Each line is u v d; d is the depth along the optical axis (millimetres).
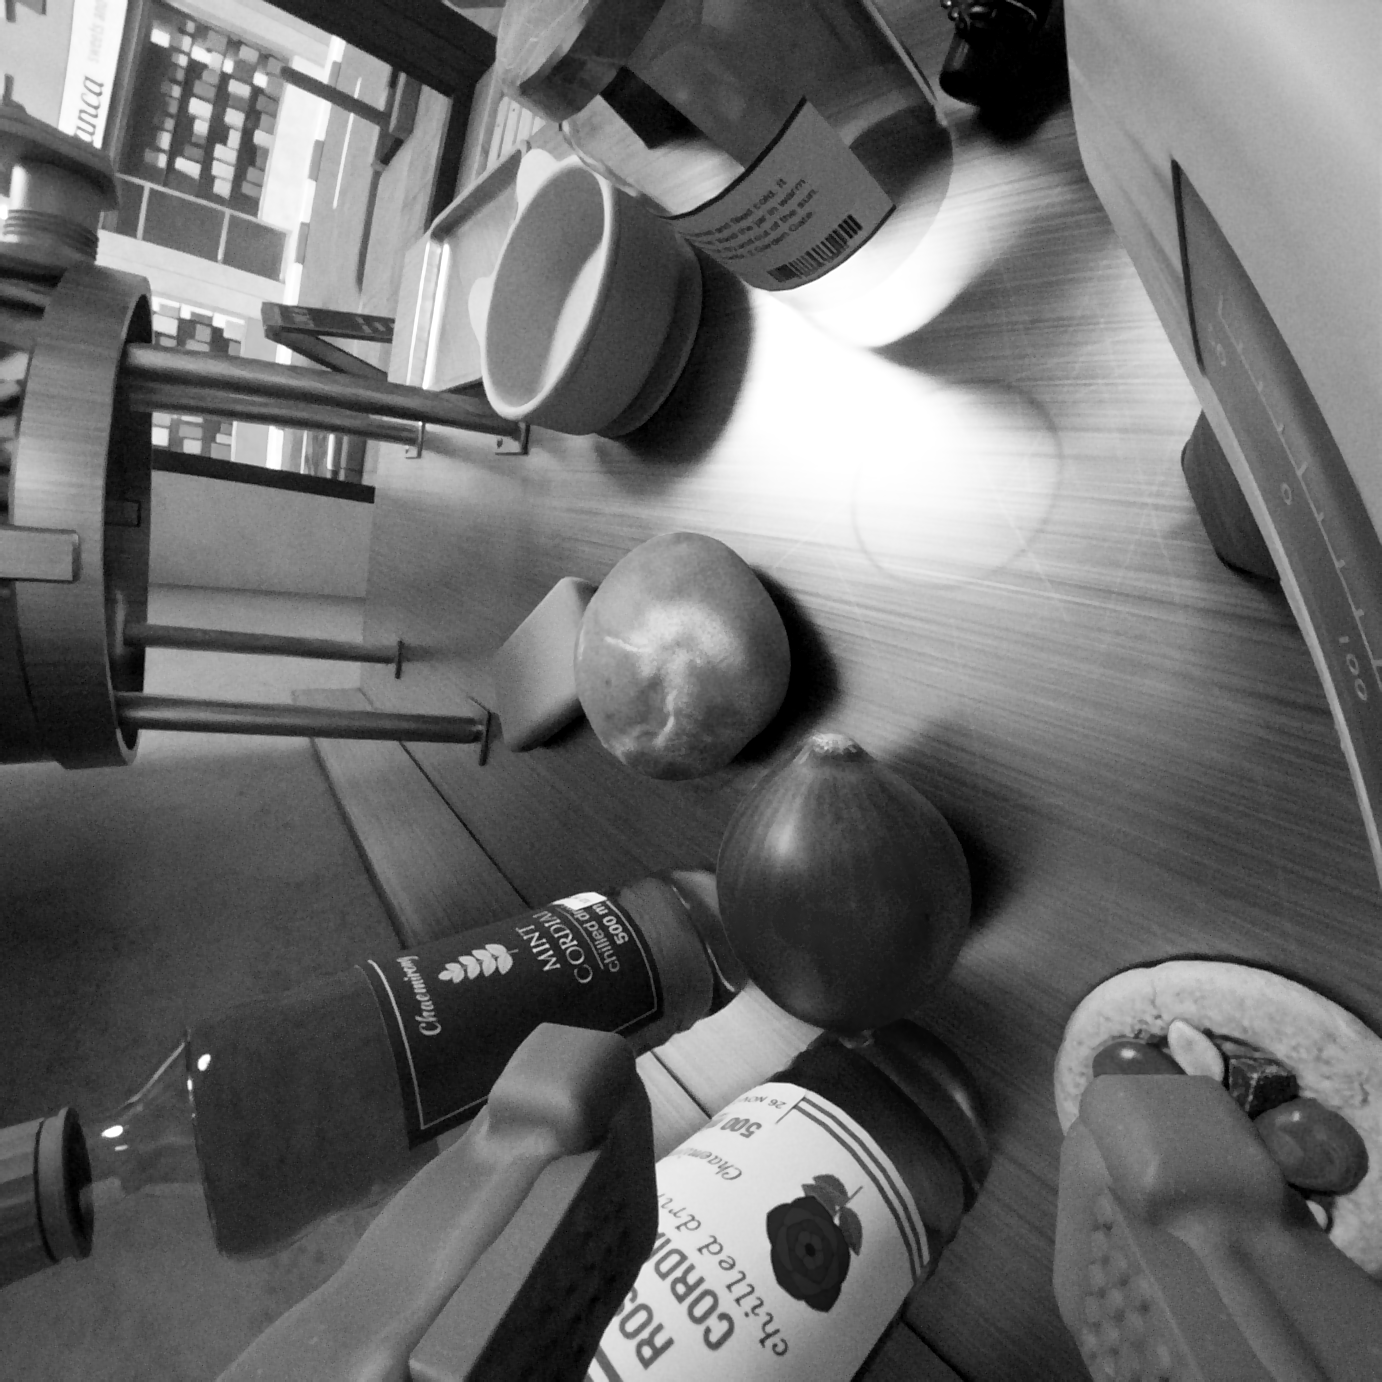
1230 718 118
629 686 188
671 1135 231
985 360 156
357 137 4773
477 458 422
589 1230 53
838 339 192
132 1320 132
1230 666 118
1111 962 135
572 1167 55
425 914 335
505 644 338
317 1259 166
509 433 368
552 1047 66
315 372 291
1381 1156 84
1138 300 127
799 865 129
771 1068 218
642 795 276
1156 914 128
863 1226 110
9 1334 119
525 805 367
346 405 306
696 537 205
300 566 1303
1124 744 134
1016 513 152
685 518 251
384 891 348
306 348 1744
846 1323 95
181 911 302
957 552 164
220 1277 151
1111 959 135
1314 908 106
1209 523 106
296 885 350
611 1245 57
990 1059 157
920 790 174
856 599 189
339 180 5311
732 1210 106
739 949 142
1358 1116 88
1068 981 142
